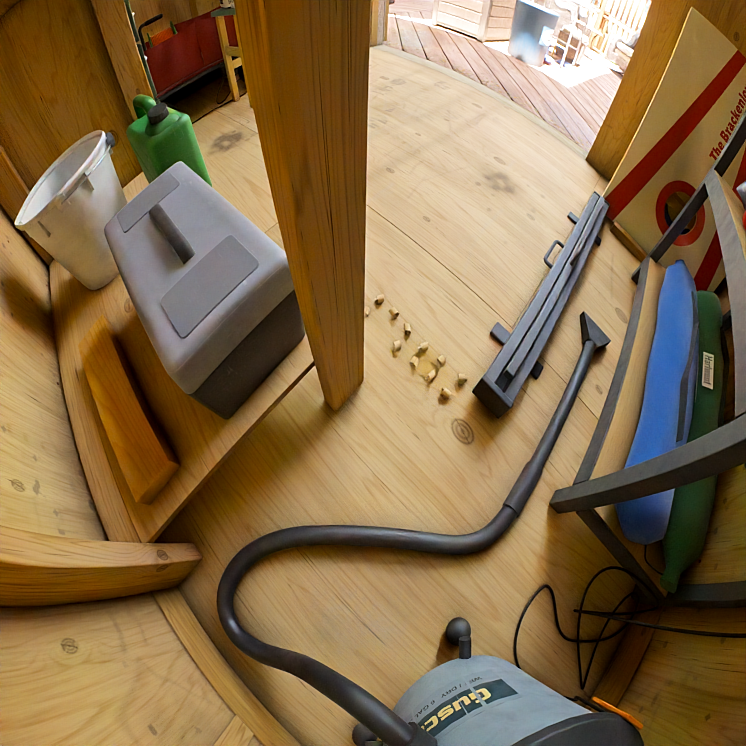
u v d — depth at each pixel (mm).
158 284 343
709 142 475
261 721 362
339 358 484
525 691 261
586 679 408
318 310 349
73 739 84
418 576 524
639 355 586
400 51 1560
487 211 901
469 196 925
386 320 727
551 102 1436
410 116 1133
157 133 461
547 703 219
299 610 491
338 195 255
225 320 334
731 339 543
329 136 202
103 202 450
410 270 788
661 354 512
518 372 605
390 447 617
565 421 646
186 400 472
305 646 464
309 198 230
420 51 1589
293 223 240
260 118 173
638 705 267
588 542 538
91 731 112
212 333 327
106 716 145
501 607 497
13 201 393
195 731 242
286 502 567
